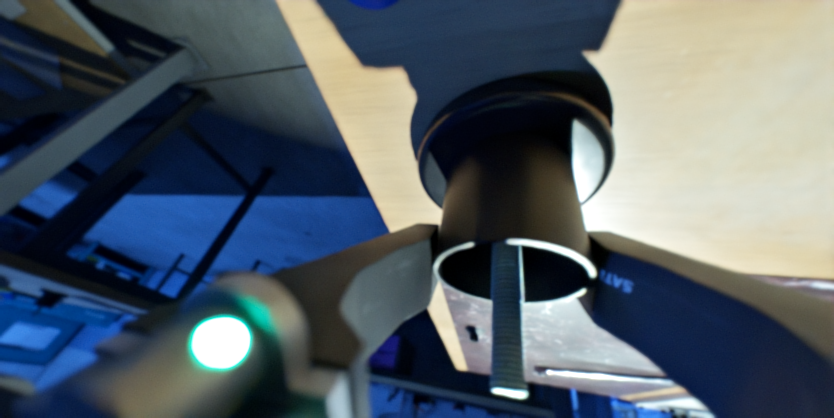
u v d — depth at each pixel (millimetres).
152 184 2001
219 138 1452
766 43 73
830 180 102
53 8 800
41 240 787
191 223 2466
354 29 89
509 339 77
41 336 3415
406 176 143
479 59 90
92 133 807
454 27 83
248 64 1065
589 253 77
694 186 115
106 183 916
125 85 898
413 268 86
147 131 1513
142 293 1028
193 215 2316
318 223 2027
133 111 897
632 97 91
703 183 113
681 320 60
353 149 134
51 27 853
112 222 2825
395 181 147
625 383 474
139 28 1025
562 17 77
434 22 83
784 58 75
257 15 911
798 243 131
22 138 1408
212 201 2047
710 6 69
